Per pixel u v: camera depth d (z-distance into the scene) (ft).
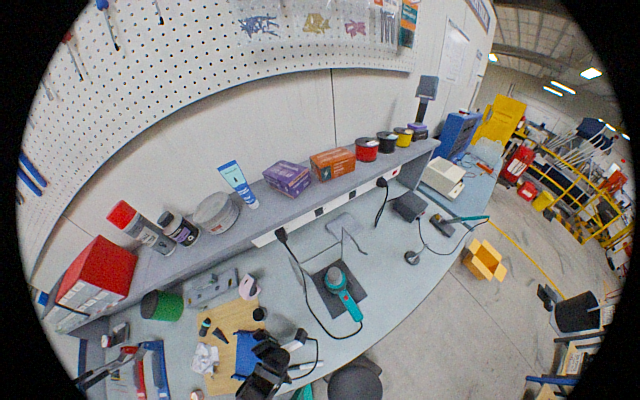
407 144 1.663
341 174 1.348
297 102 1.178
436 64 1.522
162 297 1.178
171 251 0.900
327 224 2.240
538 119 10.150
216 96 0.802
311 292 1.633
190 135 0.861
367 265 1.795
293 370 0.979
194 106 0.751
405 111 1.968
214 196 1.077
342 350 1.128
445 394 1.308
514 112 3.615
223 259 2.018
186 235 0.888
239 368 0.953
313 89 1.159
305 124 1.376
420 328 2.786
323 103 1.307
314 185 1.303
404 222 2.183
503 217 4.438
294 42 0.746
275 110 1.131
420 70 1.502
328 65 0.989
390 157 1.520
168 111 0.613
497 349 1.518
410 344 2.559
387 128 2.036
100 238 0.482
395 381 1.963
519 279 2.523
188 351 0.994
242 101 0.936
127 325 0.891
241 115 1.007
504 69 11.512
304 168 1.190
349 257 1.912
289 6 0.526
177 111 0.693
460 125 2.200
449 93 2.220
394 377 2.044
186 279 1.796
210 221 0.888
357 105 1.509
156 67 0.388
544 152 5.560
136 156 0.642
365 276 1.696
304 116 1.310
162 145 0.754
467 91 2.563
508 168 5.119
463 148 3.516
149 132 0.632
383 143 1.515
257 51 0.687
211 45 0.508
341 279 1.178
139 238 0.638
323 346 1.177
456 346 2.124
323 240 2.156
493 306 2.421
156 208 0.977
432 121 2.595
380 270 1.719
